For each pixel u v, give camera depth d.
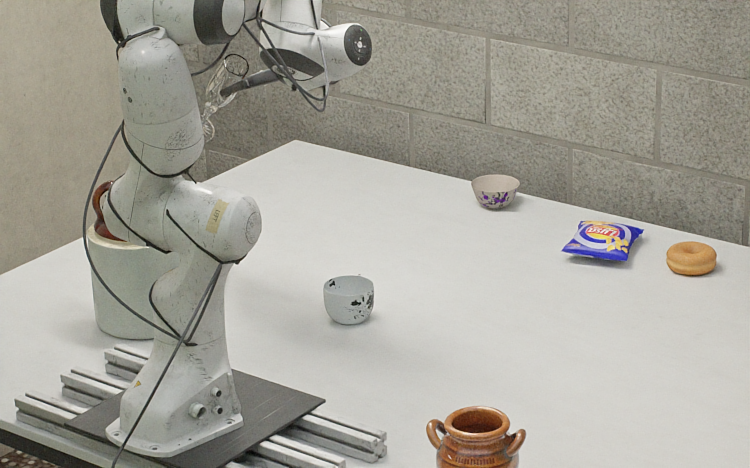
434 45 4.163
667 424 3.138
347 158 4.292
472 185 3.992
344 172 4.214
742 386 3.251
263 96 4.512
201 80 4.615
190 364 3.026
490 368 3.337
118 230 2.997
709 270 3.662
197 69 4.611
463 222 3.937
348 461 3.056
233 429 3.063
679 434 3.106
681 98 3.838
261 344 3.448
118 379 3.339
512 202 4.029
